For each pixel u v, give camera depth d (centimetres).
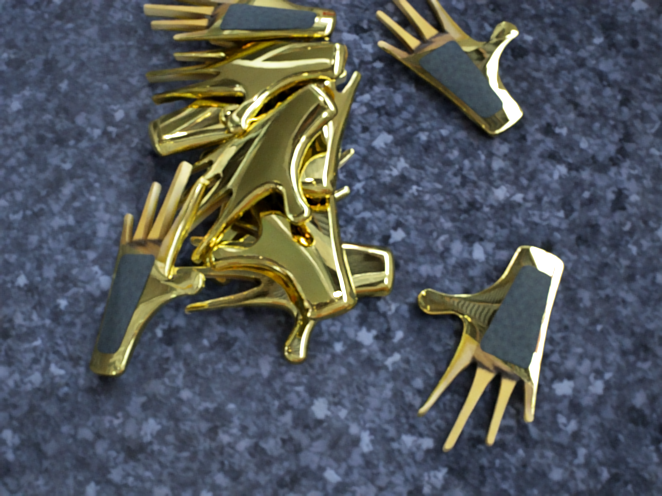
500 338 52.2
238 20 58.5
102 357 51.1
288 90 56.6
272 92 55.4
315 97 53.3
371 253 53.8
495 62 59.8
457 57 59.8
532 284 53.5
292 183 52.0
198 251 52.4
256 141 53.7
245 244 53.4
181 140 55.1
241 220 54.1
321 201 53.7
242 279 53.2
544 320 52.7
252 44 58.0
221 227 52.5
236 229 54.5
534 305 52.9
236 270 52.7
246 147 53.8
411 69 59.6
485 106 58.2
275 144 53.1
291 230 52.5
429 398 51.0
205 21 58.8
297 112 53.4
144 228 54.0
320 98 53.2
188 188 54.6
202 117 56.1
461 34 60.7
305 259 51.4
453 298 53.3
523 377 51.3
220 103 56.9
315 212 53.2
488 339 52.2
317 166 53.3
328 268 50.9
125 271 53.1
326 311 49.8
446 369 51.7
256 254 52.2
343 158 57.0
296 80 55.4
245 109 54.7
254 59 56.8
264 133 53.7
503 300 53.1
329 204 53.6
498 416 50.5
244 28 57.7
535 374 51.4
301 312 52.5
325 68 55.0
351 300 50.1
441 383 51.3
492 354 51.8
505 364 51.7
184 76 58.4
